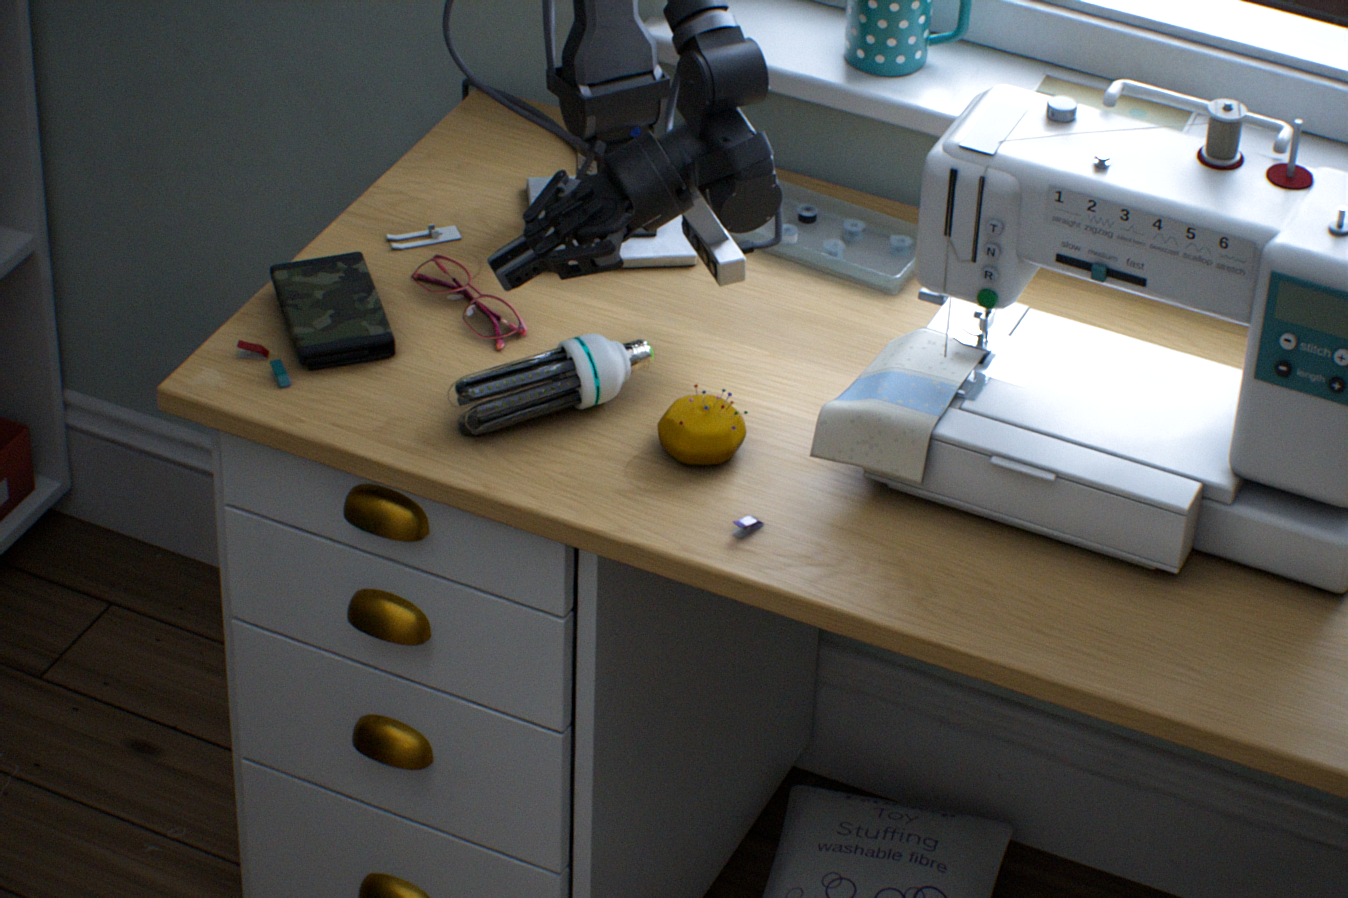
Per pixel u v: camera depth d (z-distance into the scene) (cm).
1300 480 255.7
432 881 300.8
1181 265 251.6
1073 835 339.0
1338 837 323.8
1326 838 324.0
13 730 351.3
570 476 268.8
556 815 288.3
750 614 315.0
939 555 262.0
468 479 267.9
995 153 255.3
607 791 291.1
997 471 261.6
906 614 255.9
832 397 279.0
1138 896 336.9
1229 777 327.0
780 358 283.4
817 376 281.4
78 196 355.9
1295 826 325.2
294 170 339.8
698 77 266.5
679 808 312.0
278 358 280.8
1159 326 289.6
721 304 289.8
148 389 367.5
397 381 278.7
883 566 260.7
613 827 295.5
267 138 339.1
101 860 335.6
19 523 369.6
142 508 375.7
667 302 289.8
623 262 270.7
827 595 257.5
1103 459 260.2
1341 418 250.9
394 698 289.4
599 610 275.8
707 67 265.9
